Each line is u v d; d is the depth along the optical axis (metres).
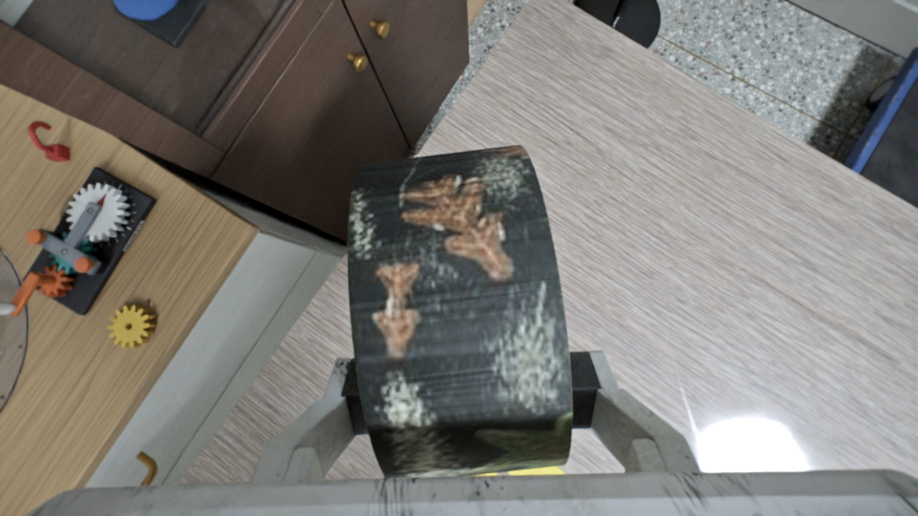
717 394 0.355
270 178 0.714
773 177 0.372
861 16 1.232
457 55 1.156
